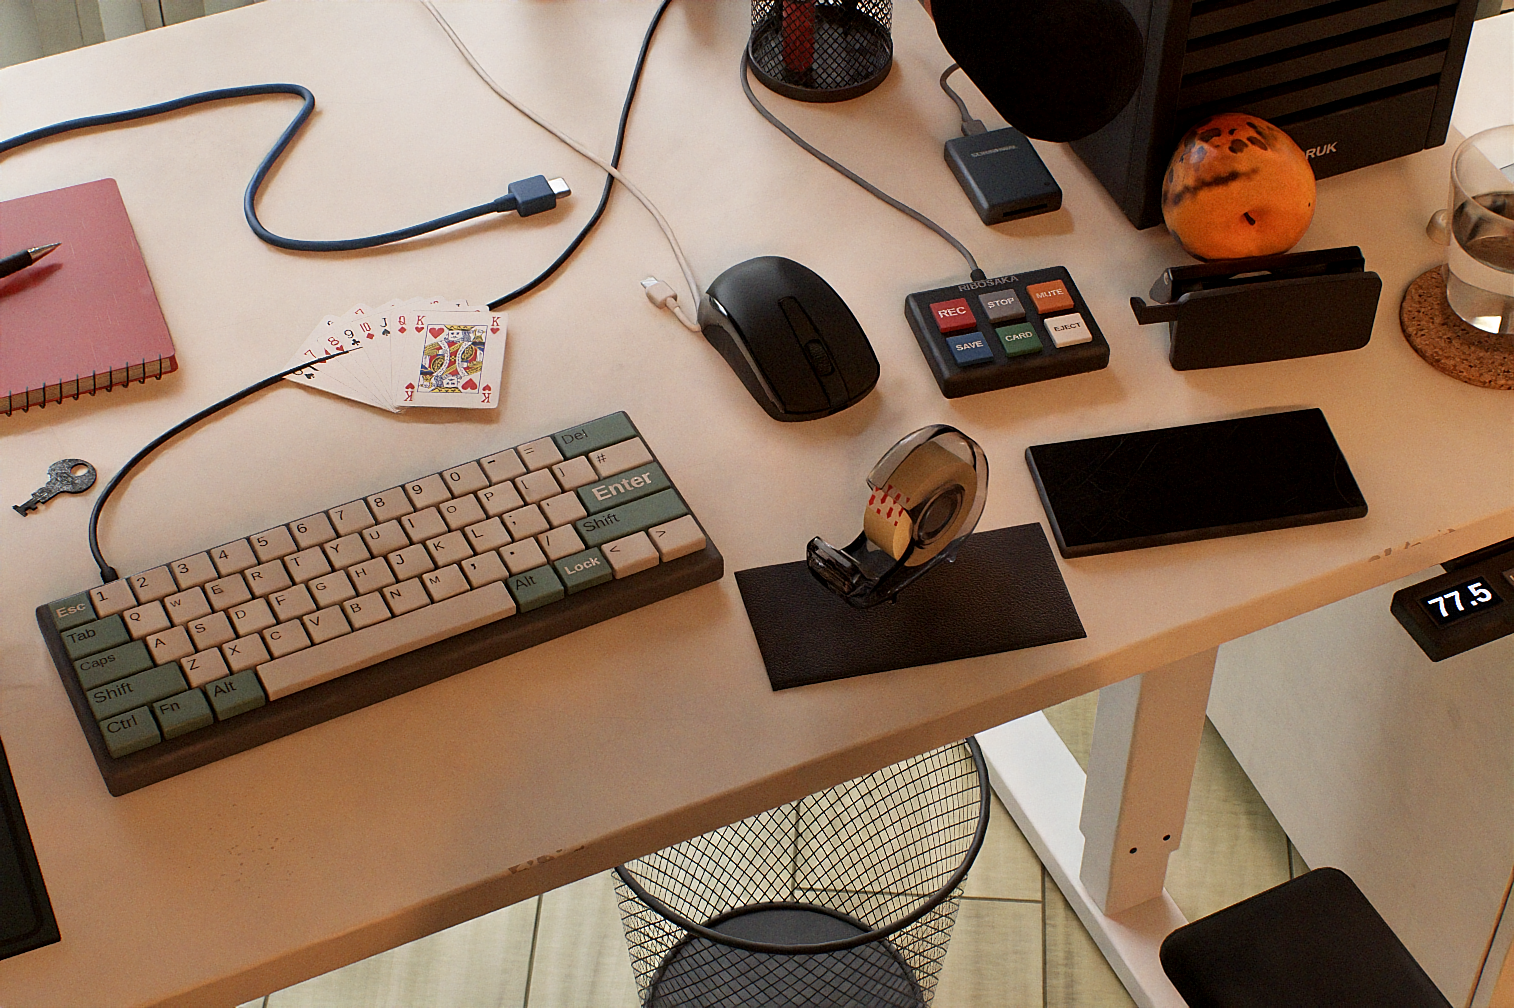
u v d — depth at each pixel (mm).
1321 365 1392
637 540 1269
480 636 1238
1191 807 2173
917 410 1366
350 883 1164
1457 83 1465
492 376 1373
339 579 1251
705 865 2129
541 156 1501
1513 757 1717
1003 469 1338
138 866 1169
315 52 1563
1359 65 1446
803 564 1292
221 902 1156
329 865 1170
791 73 1549
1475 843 1793
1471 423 1364
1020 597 1278
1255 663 2036
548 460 1305
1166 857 2032
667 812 1192
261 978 1143
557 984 2052
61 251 1424
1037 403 1371
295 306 1415
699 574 1272
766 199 1478
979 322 1385
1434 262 1448
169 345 1376
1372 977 1203
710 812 1204
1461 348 1393
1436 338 1398
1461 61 1454
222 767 1206
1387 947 1215
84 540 1299
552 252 1446
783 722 1227
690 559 1272
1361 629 1863
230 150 1502
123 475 1325
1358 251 1386
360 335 1394
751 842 2050
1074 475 1324
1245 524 1304
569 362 1388
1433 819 1839
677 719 1228
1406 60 1438
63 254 1423
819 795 2177
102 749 1191
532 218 1465
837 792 2179
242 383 1375
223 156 1498
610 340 1399
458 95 1537
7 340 1377
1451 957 1869
